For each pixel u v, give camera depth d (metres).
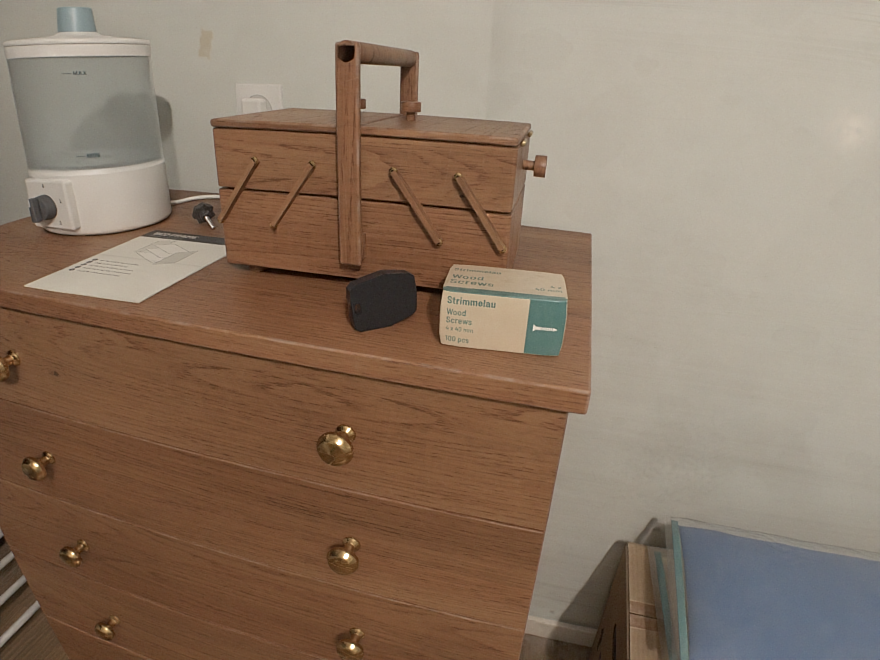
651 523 1.019
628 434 0.949
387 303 0.468
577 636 1.184
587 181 0.788
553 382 0.407
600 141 0.761
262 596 0.632
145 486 0.597
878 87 0.644
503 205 0.485
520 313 0.430
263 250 0.555
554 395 0.405
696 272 0.804
